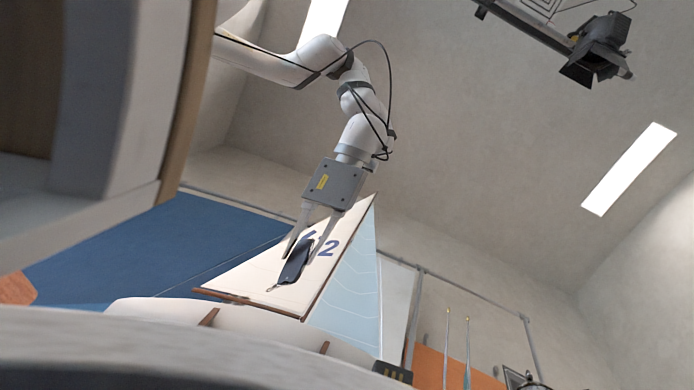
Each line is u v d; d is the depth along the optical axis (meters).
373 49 2.349
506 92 2.464
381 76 2.420
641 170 2.692
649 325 2.475
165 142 0.243
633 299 2.648
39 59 0.228
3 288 0.394
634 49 2.355
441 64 2.386
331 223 0.480
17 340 0.246
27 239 0.204
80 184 0.223
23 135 0.245
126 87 0.202
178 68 0.223
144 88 0.210
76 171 0.220
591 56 1.400
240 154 2.589
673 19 2.290
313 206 0.486
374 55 2.364
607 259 3.019
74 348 0.248
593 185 2.762
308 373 0.277
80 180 0.222
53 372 0.242
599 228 2.918
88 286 1.309
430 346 1.893
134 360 0.250
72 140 0.213
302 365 0.279
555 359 2.361
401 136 2.602
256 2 2.151
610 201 2.802
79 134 0.212
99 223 0.233
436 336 1.966
